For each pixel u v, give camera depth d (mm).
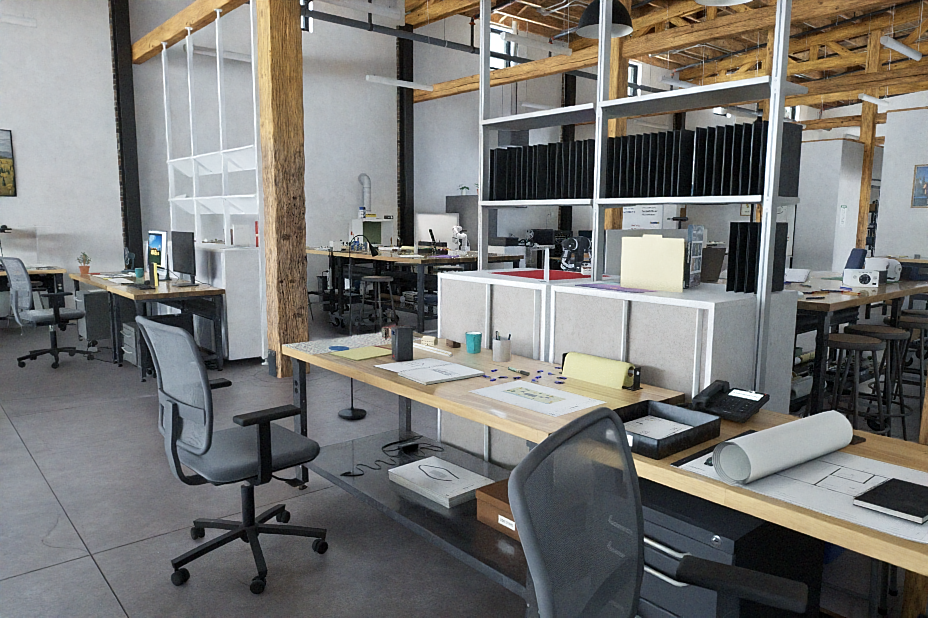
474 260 7495
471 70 12746
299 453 2641
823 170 13617
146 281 6344
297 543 2909
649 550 1796
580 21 5969
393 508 2836
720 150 2845
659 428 2046
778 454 1657
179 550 2840
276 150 5617
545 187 3625
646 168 3118
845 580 2646
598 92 3191
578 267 6019
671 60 16022
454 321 3657
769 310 2700
